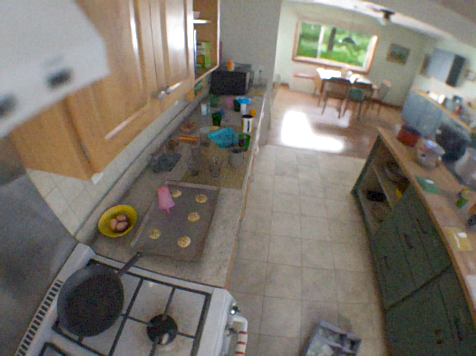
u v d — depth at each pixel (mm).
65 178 645
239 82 2091
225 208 1008
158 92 629
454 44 3072
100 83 403
